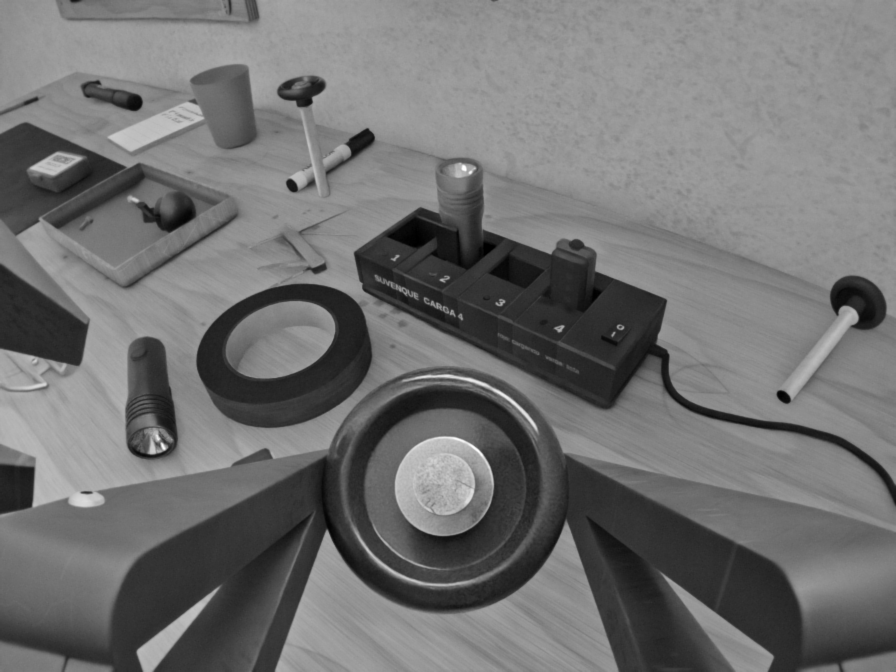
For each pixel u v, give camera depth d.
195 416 0.379
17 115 0.966
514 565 0.098
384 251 0.432
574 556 0.294
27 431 0.374
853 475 0.311
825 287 0.457
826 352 0.363
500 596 0.098
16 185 0.696
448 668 0.256
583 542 0.108
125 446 0.362
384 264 0.420
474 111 0.590
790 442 0.334
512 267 0.425
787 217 0.446
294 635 0.270
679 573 0.071
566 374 0.362
